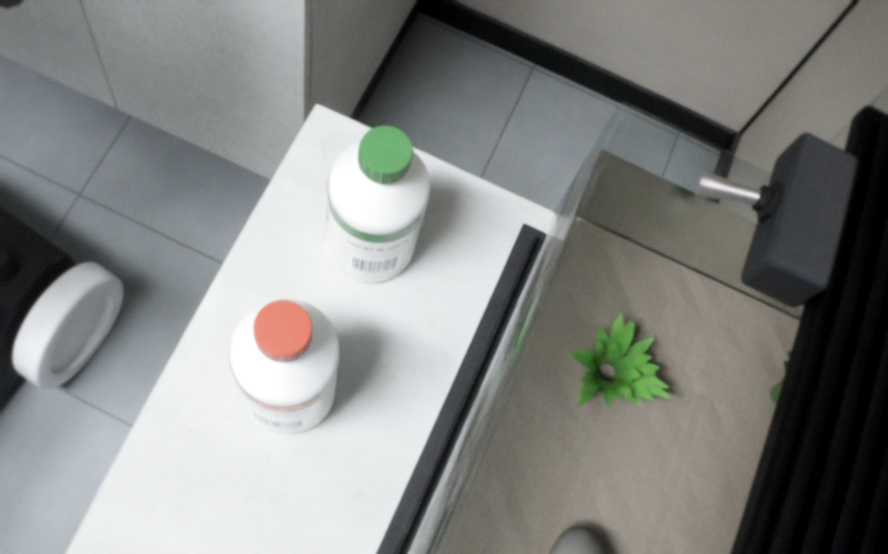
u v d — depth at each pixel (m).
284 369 0.578
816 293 0.368
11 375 1.311
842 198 0.378
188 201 1.520
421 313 0.752
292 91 1.181
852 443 0.350
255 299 0.735
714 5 1.404
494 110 1.666
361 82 1.491
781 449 0.345
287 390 0.587
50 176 1.499
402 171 0.611
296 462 0.695
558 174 1.639
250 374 0.586
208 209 1.520
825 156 0.384
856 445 0.346
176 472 0.679
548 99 1.691
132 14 1.170
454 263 0.771
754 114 1.593
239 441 0.694
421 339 0.744
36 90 1.551
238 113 1.302
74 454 1.349
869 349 0.366
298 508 0.683
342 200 0.643
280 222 0.761
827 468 0.340
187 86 1.292
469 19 1.674
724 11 1.406
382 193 0.631
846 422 0.353
